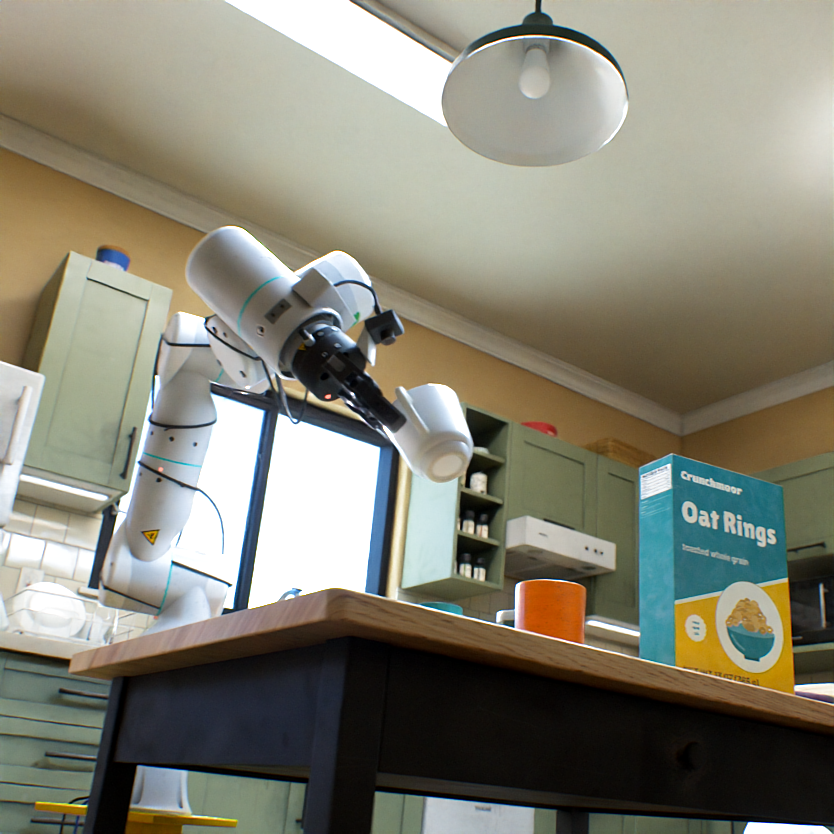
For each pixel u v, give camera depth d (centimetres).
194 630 98.1
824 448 435.6
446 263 388.7
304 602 80.5
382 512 394.2
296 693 88.8
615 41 272.1
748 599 119.6
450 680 88.3
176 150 334.8
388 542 388.7
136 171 348.0
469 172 333.1
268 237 377.7
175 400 152.9
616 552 409.7
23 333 314.1
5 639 228.7
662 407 498.3
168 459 152.9
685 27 265.1
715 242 359.3
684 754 102.5
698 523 119.6
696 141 308.3
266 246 379.5
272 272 108.1
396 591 375.3
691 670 111.9
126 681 126.2
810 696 133.3
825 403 442.2
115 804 121.3
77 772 235.0
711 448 491.7
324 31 268.6
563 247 371.1
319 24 266.3
